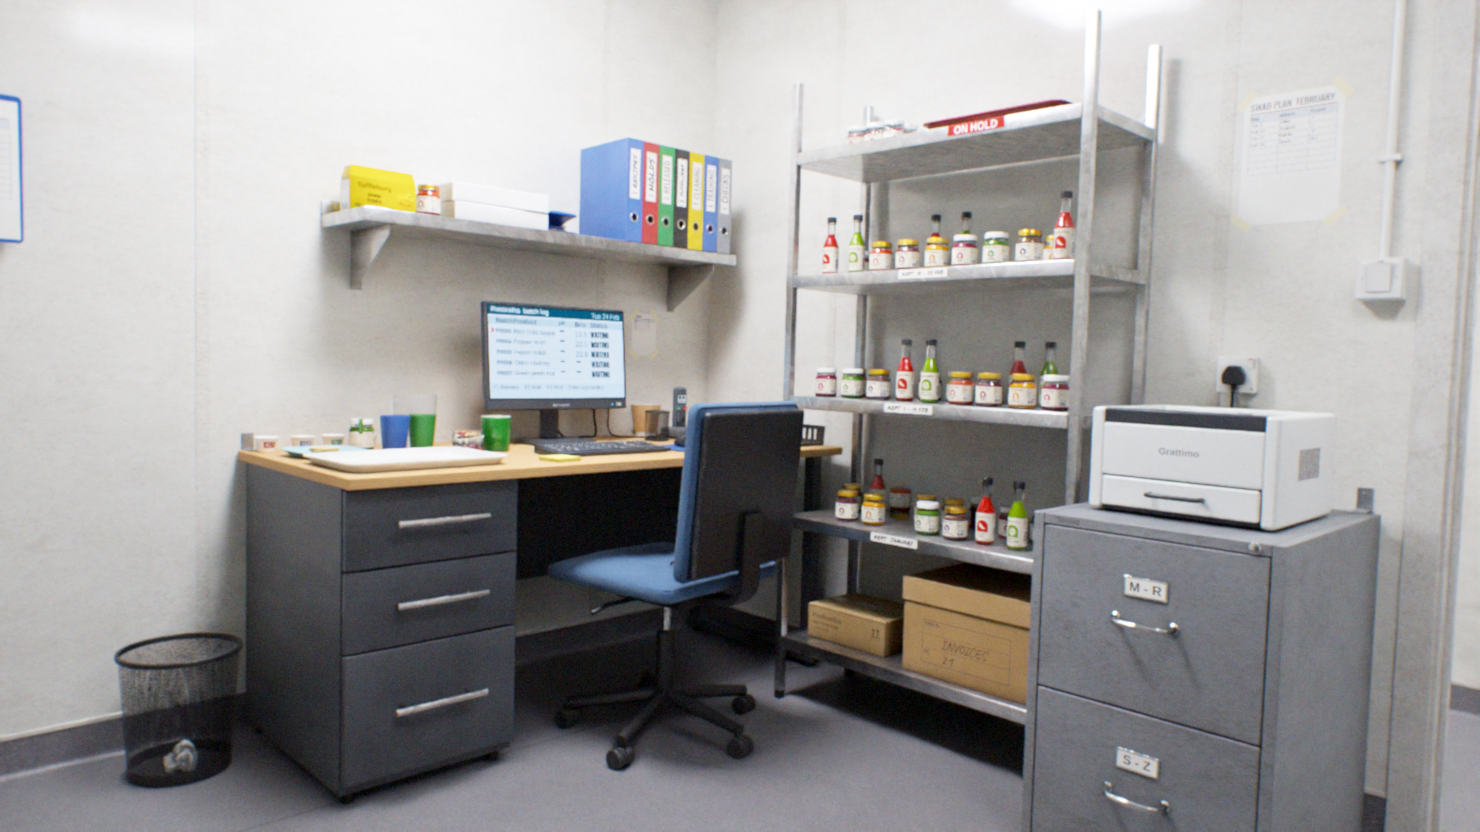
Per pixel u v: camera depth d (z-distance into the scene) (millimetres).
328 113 2645
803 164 2800
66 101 2237
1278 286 2265
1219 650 1743
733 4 3539
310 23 2599
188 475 2456
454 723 2282
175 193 2400
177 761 2292
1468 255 2037
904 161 2719
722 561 2370
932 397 2576
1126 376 2524
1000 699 2391
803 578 3204
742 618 3551
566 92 3165
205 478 2483
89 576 2321
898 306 3036
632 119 3356
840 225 3198
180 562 2455
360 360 2744
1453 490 2069
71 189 2253
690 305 3588
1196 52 2387
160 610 2430
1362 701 2075
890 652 2719
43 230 2220
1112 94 2539
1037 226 2696
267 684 2426
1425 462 2058
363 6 2694
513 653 2382
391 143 2771
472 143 2945
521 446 2855
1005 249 2424
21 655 2238
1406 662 2088
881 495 2724
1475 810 2288
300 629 2264
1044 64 2674
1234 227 2331
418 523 2141
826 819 2144
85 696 2330
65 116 2237
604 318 3075
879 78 3075
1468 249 2033
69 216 2253
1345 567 1924
